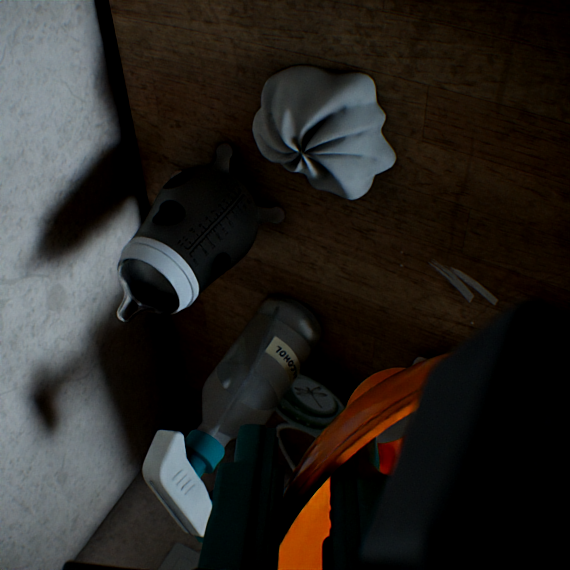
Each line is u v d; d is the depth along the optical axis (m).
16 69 0.506
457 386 0.062
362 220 0.554
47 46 0.523
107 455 0.830
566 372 0.054
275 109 0.494
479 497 0.051
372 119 0.468
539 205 0.456
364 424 0.196
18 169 0.546
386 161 0.488
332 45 0.459
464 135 0.452
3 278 0.577
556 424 0.052
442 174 0.483
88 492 0.823
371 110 0.468
